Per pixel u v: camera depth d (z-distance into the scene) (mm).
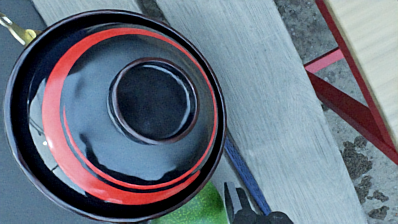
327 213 260
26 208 277
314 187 252
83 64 140
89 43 146
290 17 883
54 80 136
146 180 148
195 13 212
